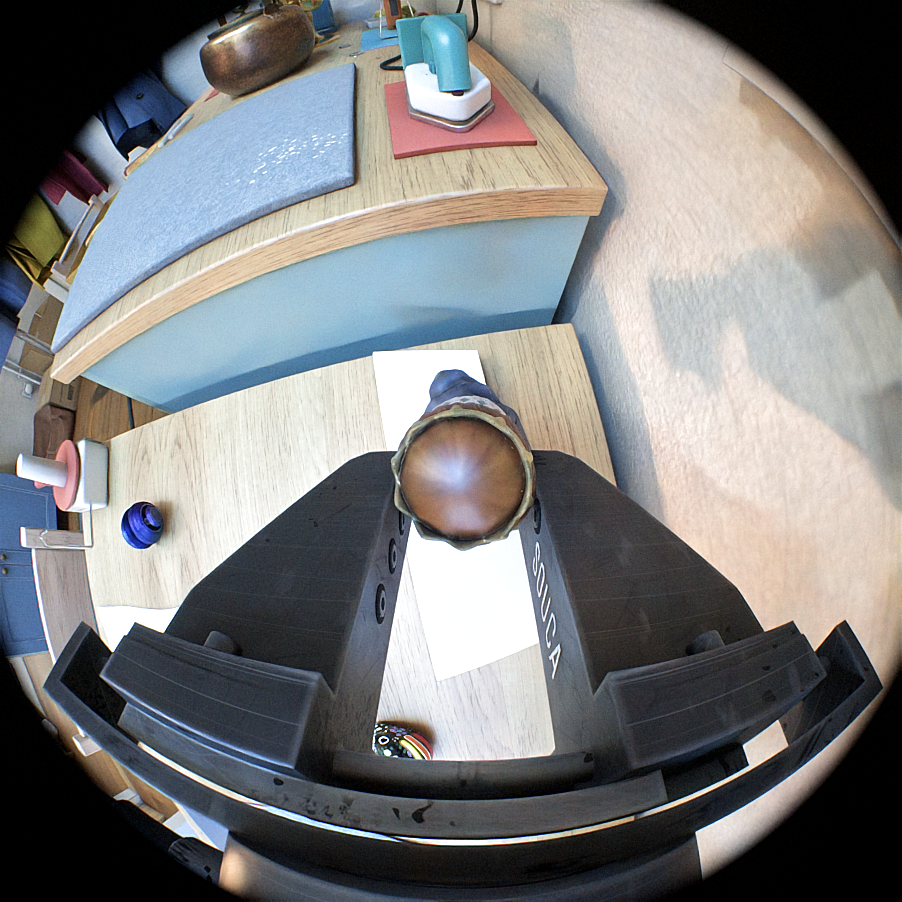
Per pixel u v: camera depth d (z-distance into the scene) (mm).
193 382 303
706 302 143
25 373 915
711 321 143
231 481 286
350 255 204
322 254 196
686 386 181
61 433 1075
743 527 143
